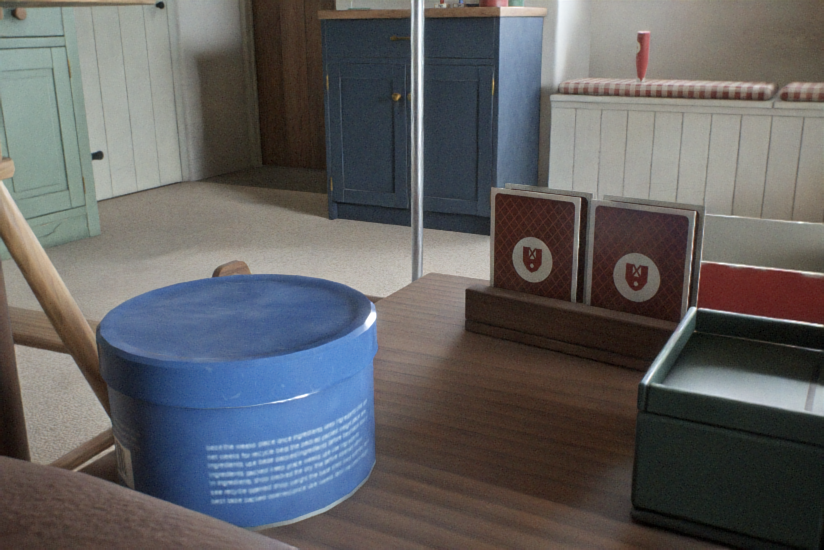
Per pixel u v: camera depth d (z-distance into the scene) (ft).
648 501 1.120
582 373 1.637
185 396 1.077
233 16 13.620
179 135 12.993
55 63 9.111
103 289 7.904
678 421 1.072
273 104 14.086
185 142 13.127
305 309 1.275
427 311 1.997
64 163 9.409
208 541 0.483
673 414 1.071
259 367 1.073
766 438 1.025
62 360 6.241
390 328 1.890
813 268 2.493
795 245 2.498
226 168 13.950
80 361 3.559
